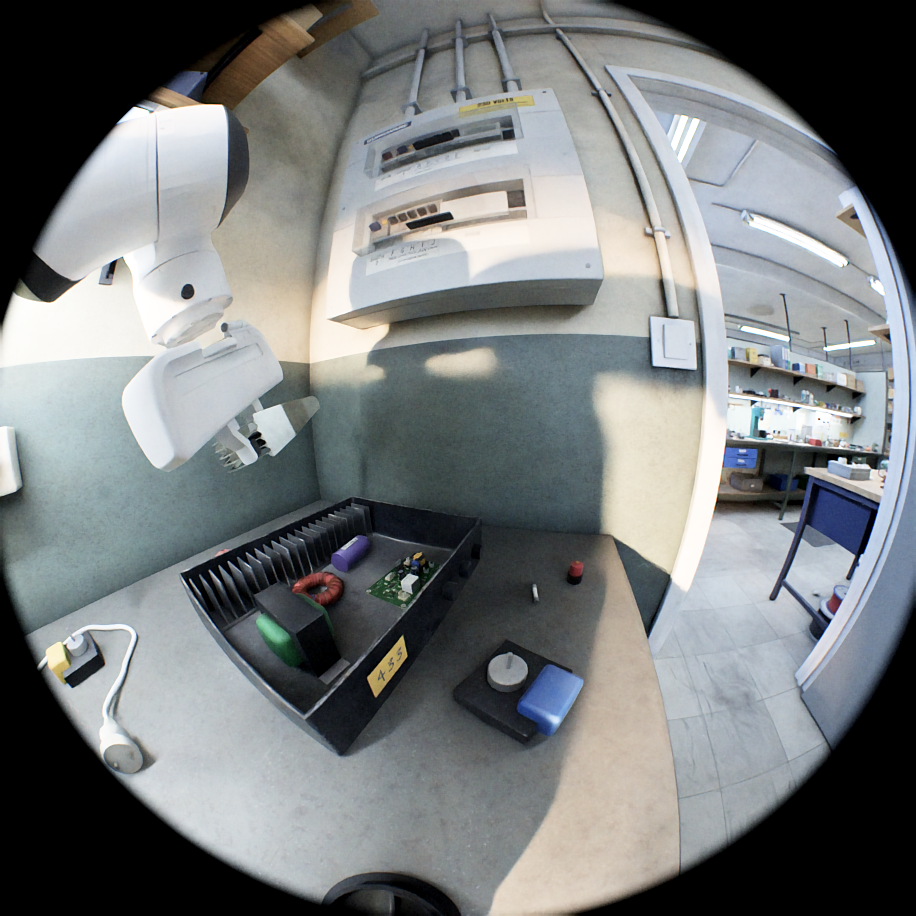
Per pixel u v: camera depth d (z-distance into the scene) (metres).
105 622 0.096
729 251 1.344
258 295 0.405
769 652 0.513
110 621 0.103
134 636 0.109
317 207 0.471
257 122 0.189
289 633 0.159
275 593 0.192
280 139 0.270
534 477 0.462
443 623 0.256
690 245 0.278
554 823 0.052
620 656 0.184
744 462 1.691
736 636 0.709
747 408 2.036
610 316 0.371
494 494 0.490
